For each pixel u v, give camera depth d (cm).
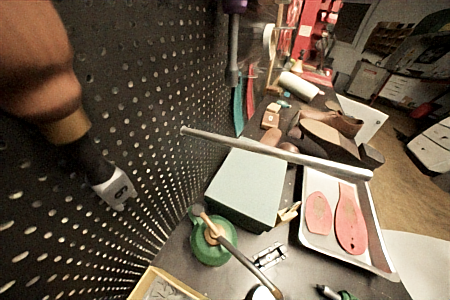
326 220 28.6
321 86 103.5
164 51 11.2
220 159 39.9
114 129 10.0
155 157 15.2
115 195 8.2
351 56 313.8
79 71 6.6
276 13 39.6
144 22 8.7
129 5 7.5
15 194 5.7
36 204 6.5
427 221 103.3
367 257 22.9
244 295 20.1
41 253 7.1
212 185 27.8
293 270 22.7
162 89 12.7
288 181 37.9
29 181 5.9
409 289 28.7
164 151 16.3
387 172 147.1
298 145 49.2
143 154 13.5
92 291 11.8
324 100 82.3
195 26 13.1
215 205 27.1
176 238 26.6
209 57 17.6
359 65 292.5
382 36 244.7
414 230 97.3
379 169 150.8
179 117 16.6
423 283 29.7
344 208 30.6
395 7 231.3
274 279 21.8
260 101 69.4
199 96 18.8
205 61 17.0
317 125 41.2
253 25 26.4
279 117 62.8
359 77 299.1
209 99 21.6
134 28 8.3
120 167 11.5
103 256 12.3
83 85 7.1
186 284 21.0
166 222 23.1
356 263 20.2
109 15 6.7
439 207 113.8
